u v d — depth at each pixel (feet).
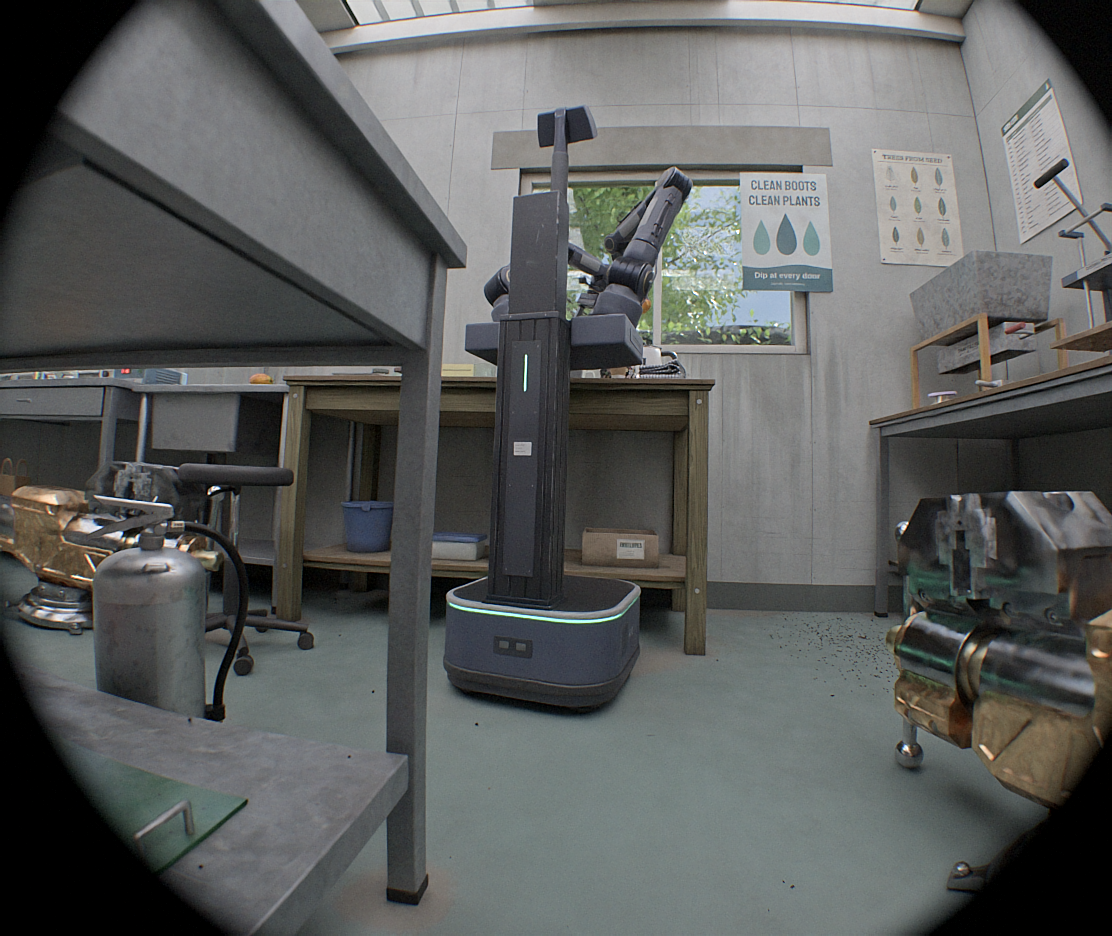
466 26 8.685
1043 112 6.170
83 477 8.980
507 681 4.043
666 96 8.472
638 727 3.839
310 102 1.279
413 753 2.048
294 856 1.331
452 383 6.063
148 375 7.467
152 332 2.096
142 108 0.805
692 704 4.271
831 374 7.793
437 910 1.967
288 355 2.264
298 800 1.611
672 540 7.649
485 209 8.598
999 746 2.142
